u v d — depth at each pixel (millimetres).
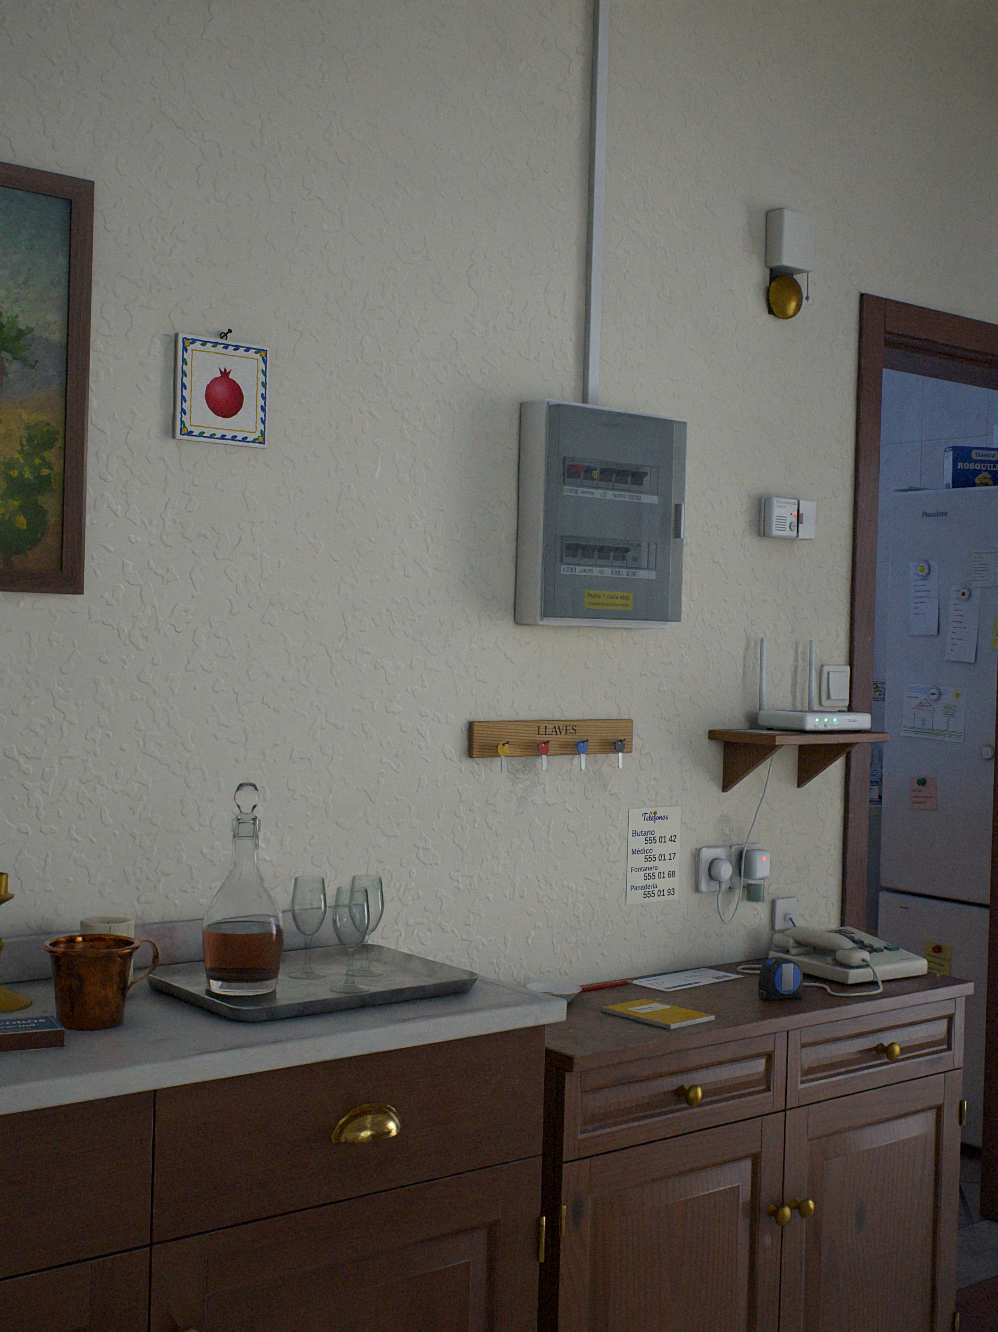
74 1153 1774
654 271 2912
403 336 2575
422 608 2614
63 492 2221
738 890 3096
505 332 2704
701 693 3018
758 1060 2651
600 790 2867
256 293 2408
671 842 2978
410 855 2613
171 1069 1818
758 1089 2654
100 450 2262
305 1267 1964
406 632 2596
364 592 2543
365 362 2532
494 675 2710
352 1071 1999
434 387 2616
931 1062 2929
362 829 2554
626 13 2852
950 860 4558
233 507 2395
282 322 2437
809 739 2960
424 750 2625
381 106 2537
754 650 3104
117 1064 1798
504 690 2725
